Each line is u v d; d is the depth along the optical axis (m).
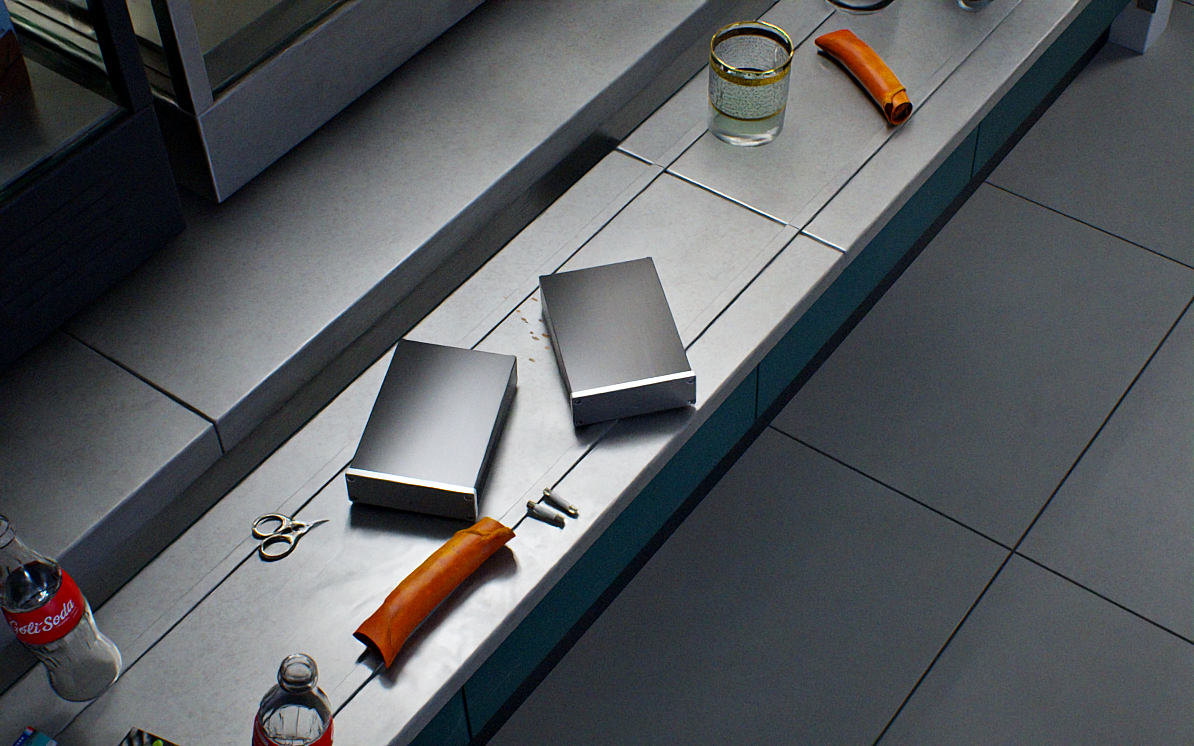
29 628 1.175
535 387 1.448
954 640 2.270
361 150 1.581
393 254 1.484
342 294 1.452
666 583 2.346
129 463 1.331
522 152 1.573
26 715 1.243
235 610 1.301
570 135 1.617
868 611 2.305
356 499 1.359
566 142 1.617
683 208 1.597
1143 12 3.063
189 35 1.397
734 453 2.468
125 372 1.397
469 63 1.667
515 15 1.719
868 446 2.503
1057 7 1.796
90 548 1.295
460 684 1.268
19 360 1.410
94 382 1.391
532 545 1.335
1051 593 2.317
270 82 1.501
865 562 2.361
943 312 2.685
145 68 1.492
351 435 1.417
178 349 1.413
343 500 1.371
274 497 1.375
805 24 1.782
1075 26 2.822
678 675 2.245
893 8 1.802
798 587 2.335
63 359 1.409
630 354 1.421
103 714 1.241
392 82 1.650
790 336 2.352
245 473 1.436
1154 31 3.109
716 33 1.621
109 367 1.402
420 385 1.404
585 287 1.479
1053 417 2.531
